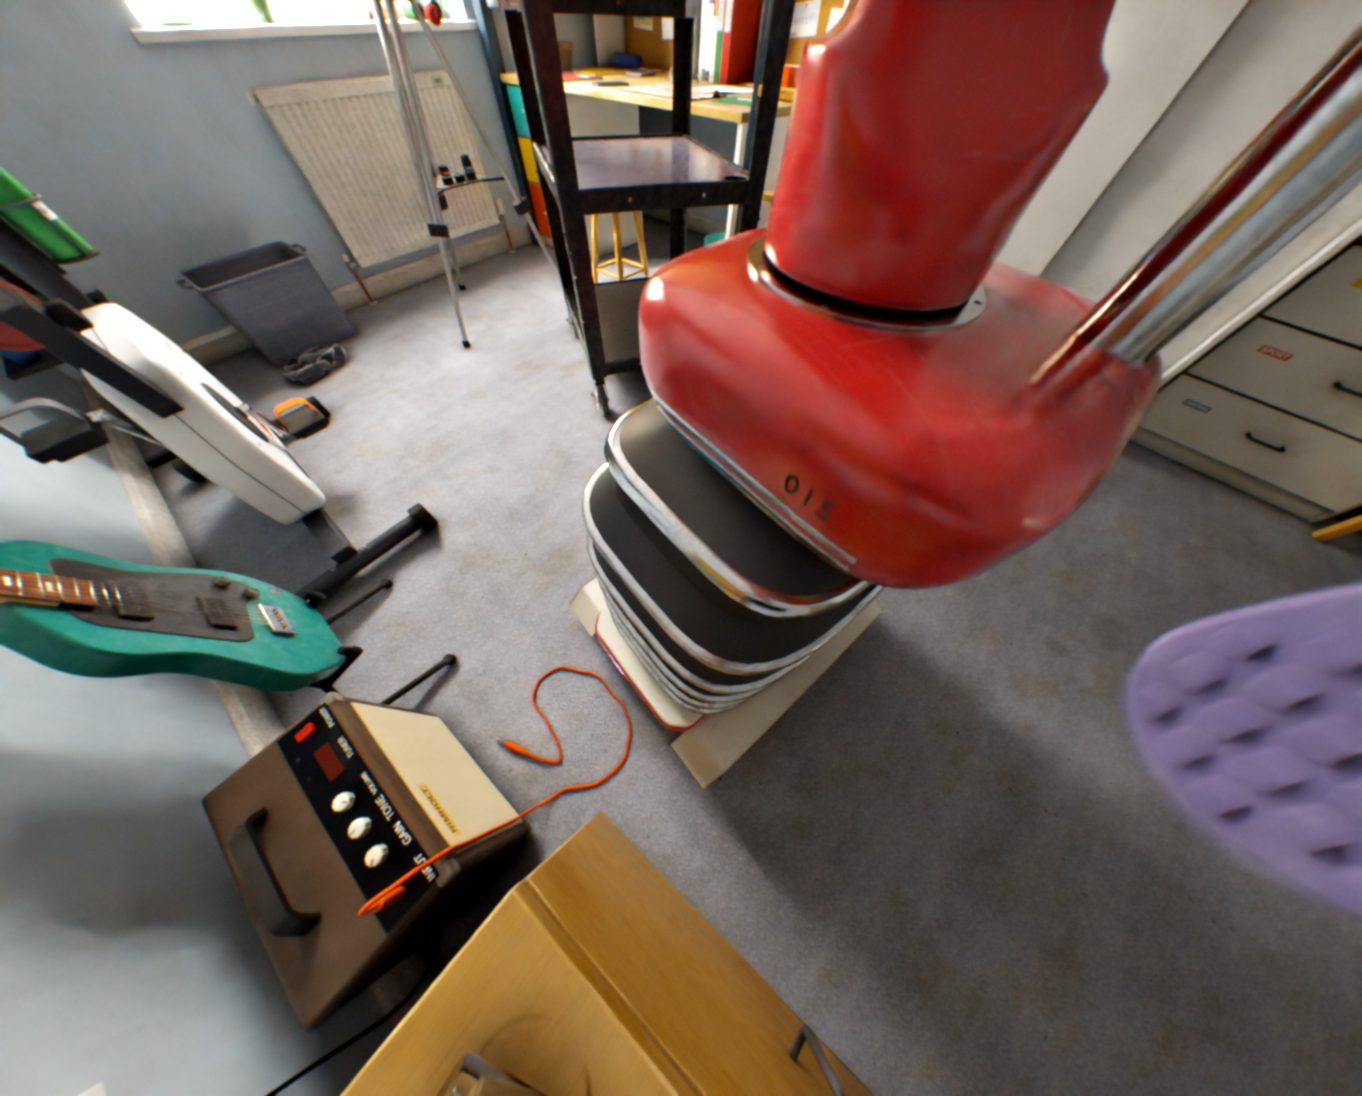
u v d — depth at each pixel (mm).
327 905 416
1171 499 1291
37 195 660
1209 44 775
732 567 313
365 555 984
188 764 585
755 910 672
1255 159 150
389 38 1085
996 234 183
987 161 157
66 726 488
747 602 303
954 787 789
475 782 684
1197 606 1051
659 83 1577
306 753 498
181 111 1153
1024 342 215
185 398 721
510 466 1250
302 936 400
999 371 196
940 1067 566
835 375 189
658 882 566
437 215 1310
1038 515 160
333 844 447
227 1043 377
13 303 487
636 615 456
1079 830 747
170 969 388
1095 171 998
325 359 1507
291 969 385
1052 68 141
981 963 635
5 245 647
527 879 301
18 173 1008
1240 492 1328
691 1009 320
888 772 803
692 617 357
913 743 836
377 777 490
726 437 250
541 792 764
